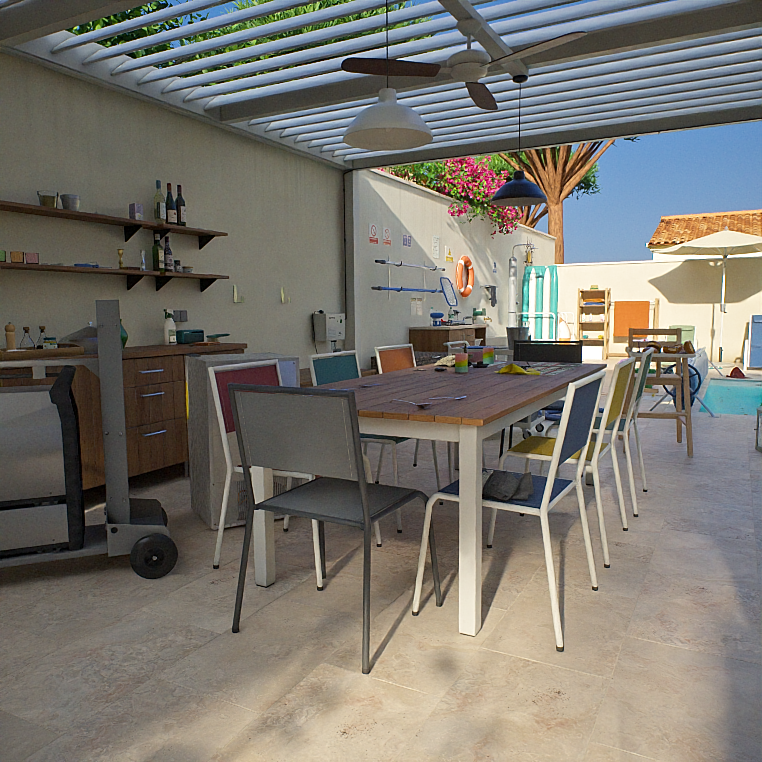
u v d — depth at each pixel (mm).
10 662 2077
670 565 2807
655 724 1739
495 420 2323
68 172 3997
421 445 5326
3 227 3659
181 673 2004
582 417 2305
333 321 6383
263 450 2153
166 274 4456
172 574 2760
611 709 1805
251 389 2089
